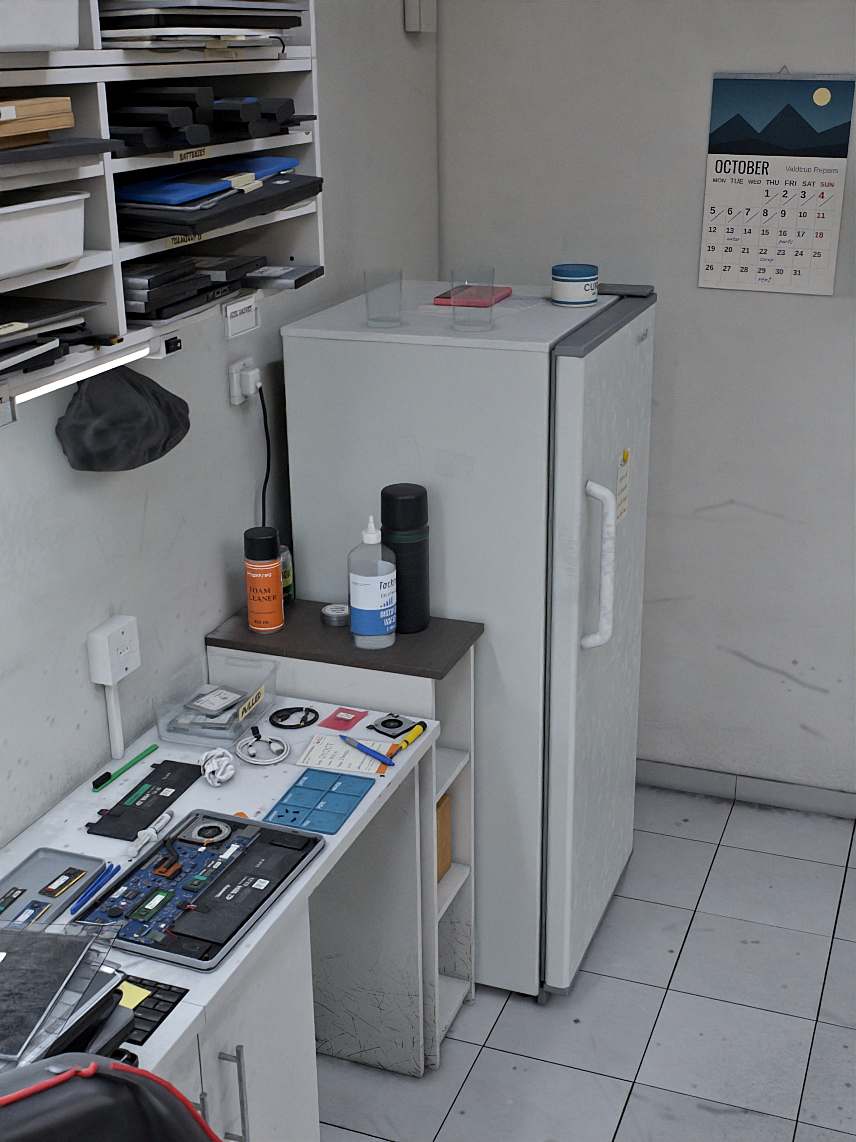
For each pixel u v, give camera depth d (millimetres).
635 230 3285
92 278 1596
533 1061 2741
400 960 2620
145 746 2370
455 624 2610
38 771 2142
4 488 1988
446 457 2547
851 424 3255
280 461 2789
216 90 2038
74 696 2210
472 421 2505
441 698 2681
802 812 3603
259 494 2720
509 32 3239
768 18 3034
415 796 2486
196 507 2499
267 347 2682
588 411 2468
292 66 1922
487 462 2521
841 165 3074
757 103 3093
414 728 2385
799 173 3110
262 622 2572
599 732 2847
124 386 2076
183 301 1708
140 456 2084
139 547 2338
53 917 1895
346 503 2653
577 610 2562
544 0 3188
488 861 2806
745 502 3406
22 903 1936
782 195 3138
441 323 2590
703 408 3367
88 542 2197
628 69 3172
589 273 2706
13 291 1640
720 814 3600
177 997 1737
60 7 1368
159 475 2371
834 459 3295
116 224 1577
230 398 2562
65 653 2173
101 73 1518
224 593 2633
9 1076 1119
